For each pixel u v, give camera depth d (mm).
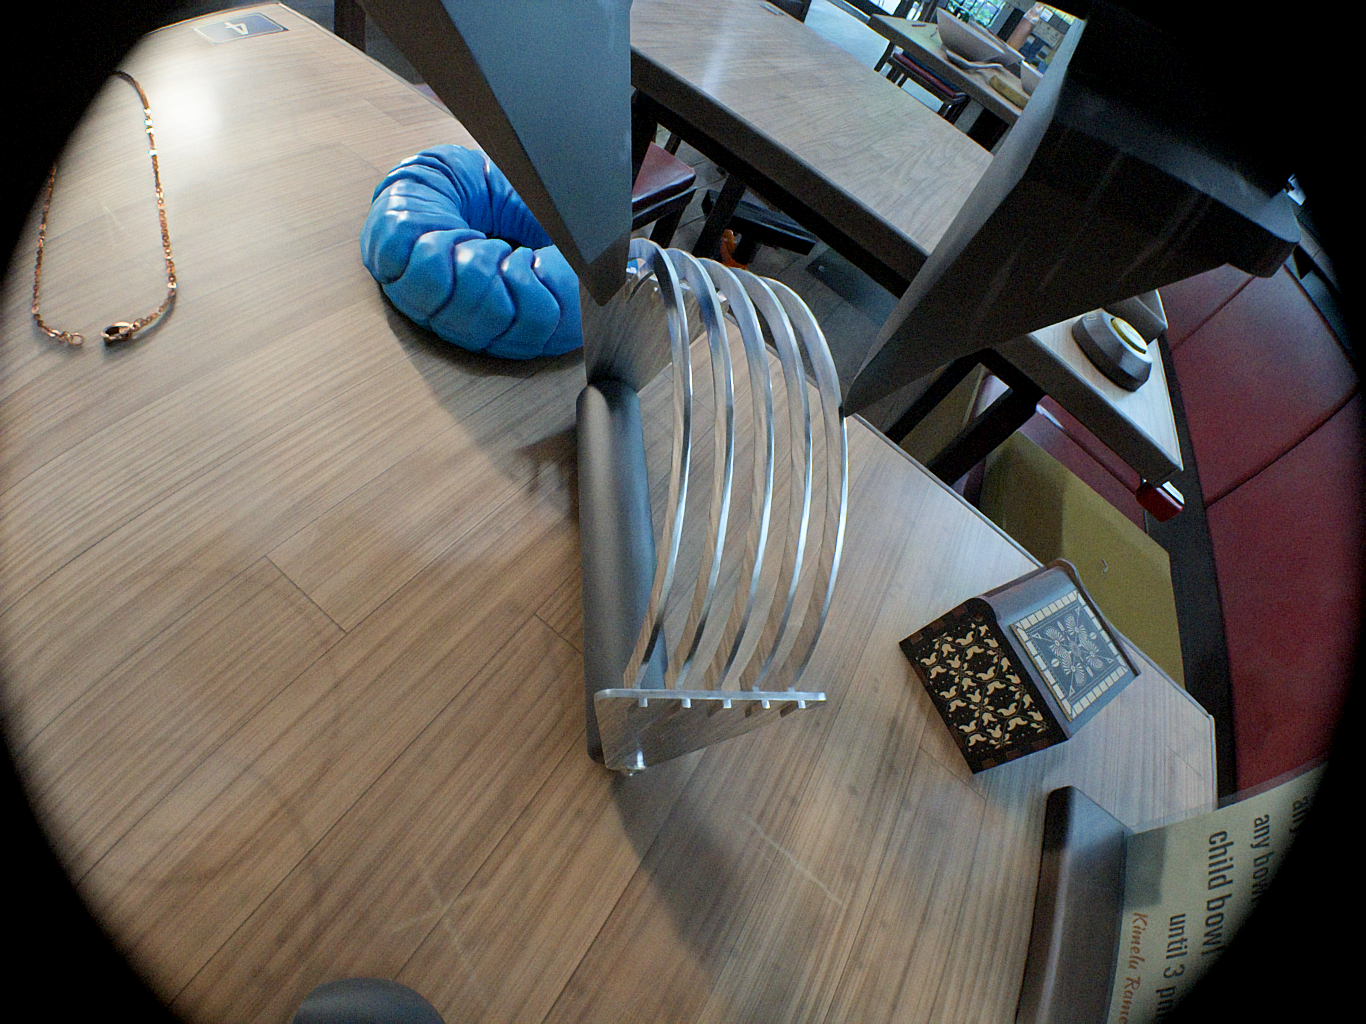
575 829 151
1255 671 647
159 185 209
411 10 78
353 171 260
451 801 143
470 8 78
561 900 140
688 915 149
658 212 948
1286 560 699
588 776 159
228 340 188
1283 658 616
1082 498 815
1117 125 53
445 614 168
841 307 1880
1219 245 51
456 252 208
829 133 554
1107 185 53
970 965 167
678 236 1739
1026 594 208
